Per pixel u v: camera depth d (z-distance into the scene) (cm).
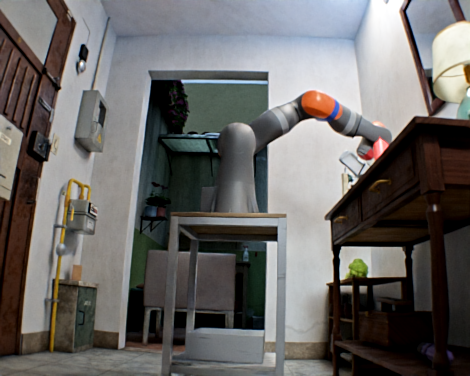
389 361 103.1
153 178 466.3
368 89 265.5
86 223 232.9
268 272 251.9
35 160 195.9
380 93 239.8
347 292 246.5
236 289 520.3
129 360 202.5
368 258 252.4
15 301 175.6
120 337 244.9
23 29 174.5
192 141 505.3
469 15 128.6
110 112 288.7
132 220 273.3
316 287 248.2
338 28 290.6
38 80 195.9
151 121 446.2
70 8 220.8
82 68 239.2
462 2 132.7
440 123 84.2
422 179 85.6
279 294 131.0
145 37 308.1
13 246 175.6
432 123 84.3
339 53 298.6
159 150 493.5
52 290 215.3
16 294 176.8
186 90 711.3
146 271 283.7
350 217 149.1
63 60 220.4
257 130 172.3
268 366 125.9
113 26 296.7
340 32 295.2
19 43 170.9
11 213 175.4
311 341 238.4
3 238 167.9
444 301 75.6
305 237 257.8
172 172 570.4
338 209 166.5
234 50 301.4
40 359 173.1
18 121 179.5
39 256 200.9
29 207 191.0
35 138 189.8
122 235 261.4
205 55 300.8
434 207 81.9
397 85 209.8
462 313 133.1
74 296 213.2
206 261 288.5
